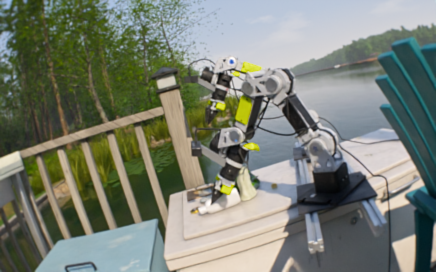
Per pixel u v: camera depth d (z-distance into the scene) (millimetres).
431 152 542
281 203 930
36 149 1340
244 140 929
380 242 908
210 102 1253
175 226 1009
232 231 863
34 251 1405
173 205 1240
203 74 1204
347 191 752
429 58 330
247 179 1042
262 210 919
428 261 717
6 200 1150
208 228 893
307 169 1084
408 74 431
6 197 1159
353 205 865
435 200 611
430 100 406
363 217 888
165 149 12305
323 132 776
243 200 1041
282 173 1228
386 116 683
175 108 1405
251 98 857
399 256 930
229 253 832
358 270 908
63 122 17490
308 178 988
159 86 1391
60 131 33795
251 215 905
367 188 747
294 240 865
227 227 888
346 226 883
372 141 1283
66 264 1043
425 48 329
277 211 902
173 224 1032
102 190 1430
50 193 1394
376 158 1053
